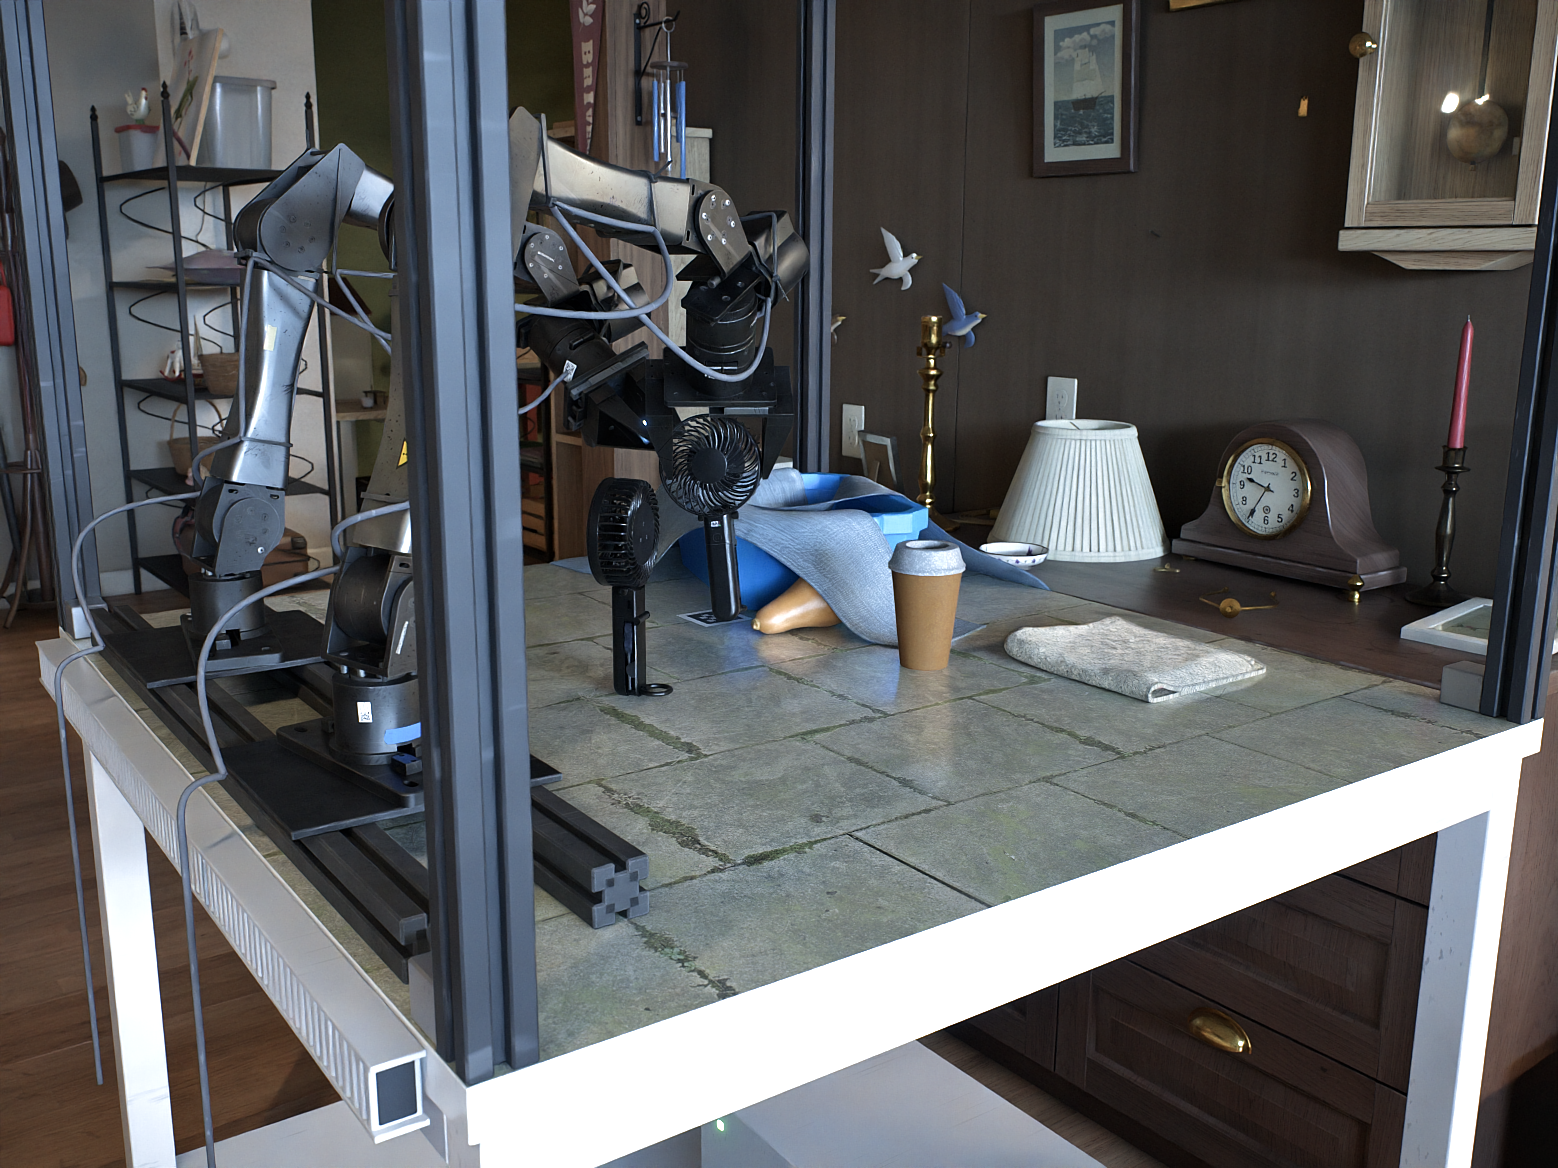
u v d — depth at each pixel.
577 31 3.124
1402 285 2.117
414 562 0.678
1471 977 1.330
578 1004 0.787
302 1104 2.279
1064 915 0.952
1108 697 1.350
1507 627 1.280
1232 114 2.307
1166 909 1.034
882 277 3.007
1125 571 2.218
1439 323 2.080
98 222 5.423
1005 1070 2.391
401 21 0.619
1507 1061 1.837
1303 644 1.800
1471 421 2.060
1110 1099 2.146
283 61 5.723
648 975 0.819
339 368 6.605
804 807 1.073
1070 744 1.218
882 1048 0.888
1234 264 2.339
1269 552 2.174
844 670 1.433
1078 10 2.486
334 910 0.898
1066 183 2.597
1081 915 0.963
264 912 0.901
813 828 1.033
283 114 5.759
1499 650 1.286
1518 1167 1.921
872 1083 1.665
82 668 1.430
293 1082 2.340
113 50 5.351
